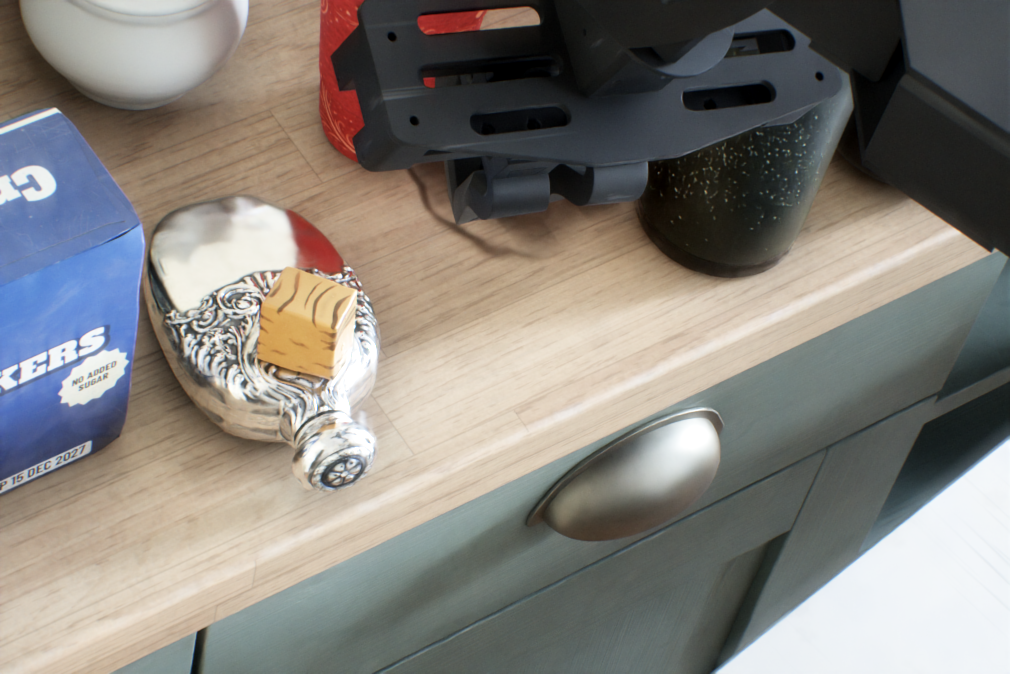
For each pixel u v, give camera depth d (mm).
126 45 1037
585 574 1230
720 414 1179
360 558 1075
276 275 1010
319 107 1090
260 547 975
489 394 1032
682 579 1309
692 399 1149
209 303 997
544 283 1069
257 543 976
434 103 744
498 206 794
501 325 1053
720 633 1428
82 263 888
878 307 1191
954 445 1697
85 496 975
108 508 974
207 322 991
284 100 1102
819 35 681
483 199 798
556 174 822
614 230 1091
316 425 973
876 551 1123
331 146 1092
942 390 1404
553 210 1091
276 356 973
